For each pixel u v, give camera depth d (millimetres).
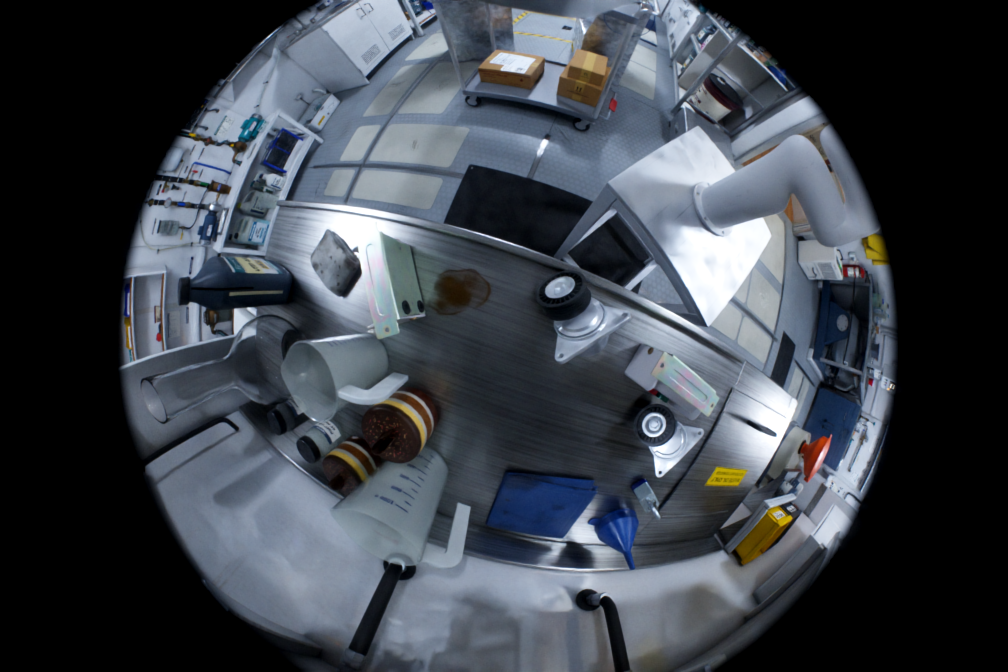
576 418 318
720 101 485
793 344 1046
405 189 1069
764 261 981
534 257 275
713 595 161
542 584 268
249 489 181
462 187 1056
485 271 293
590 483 331
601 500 343
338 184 1066
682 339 292
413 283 281
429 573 241
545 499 338
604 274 1096
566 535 363
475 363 313
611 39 438
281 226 292
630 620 172
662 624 139
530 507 343
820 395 974
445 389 321
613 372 305
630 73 799
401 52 809
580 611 209
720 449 311
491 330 304
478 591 233
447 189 1065
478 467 340
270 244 298
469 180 1049
